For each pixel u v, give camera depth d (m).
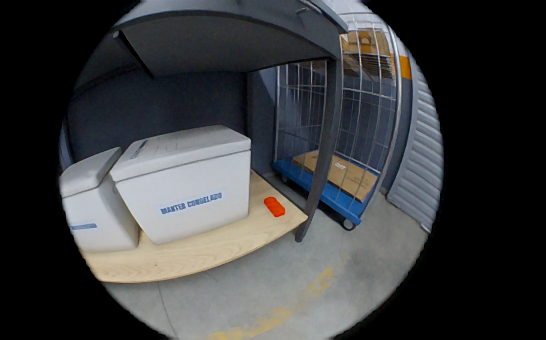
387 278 0.235
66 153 0.247
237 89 0.732
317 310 0.257
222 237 0.422
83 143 0.340
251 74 0.664
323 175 0.414
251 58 0.374
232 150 0.365
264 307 0.310
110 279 0.145
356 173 0.798
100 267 0.156
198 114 0.683
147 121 0.552
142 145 0.368
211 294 0.353
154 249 0.332
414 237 0.325
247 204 0.480
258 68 0.545
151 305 0.221
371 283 0.267
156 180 0.286
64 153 0.232
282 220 0.491
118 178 0.226
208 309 0.287
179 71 0.439
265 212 0.533
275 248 0.569
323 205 0.811
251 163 0.898
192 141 0.375
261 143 0.965
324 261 0.466
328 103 0.333
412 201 0.499
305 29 0.165
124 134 0.500
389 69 0.327
